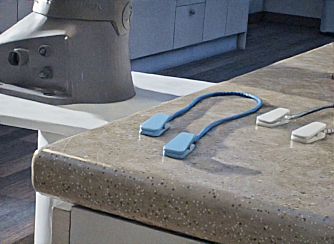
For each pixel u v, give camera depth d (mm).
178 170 603
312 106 835
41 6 1068
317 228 532
